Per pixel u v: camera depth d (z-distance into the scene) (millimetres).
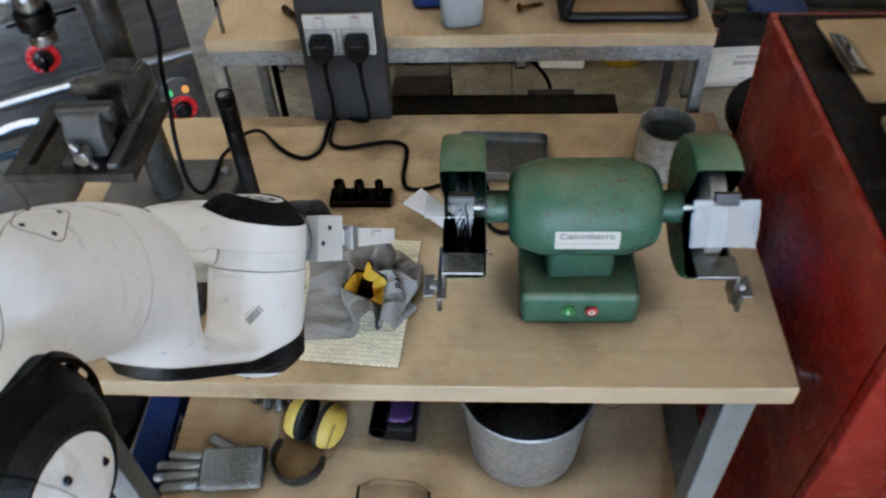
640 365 1048
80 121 932
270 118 1458
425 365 1063
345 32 1301
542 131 1396
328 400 1739
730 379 1026
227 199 777
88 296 477
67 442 401
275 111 1771
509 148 1362
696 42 1334
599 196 974
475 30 1355
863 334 964
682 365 1044
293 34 1373
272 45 1375
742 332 1077
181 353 610
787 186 1220
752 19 2743
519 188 994
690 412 1905
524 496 1564
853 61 1152
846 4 3135
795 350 1184
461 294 1146
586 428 1663
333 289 1148
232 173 1300
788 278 1215
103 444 427
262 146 1402
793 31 1248
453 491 1578
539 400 1052
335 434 1617
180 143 1419
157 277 539
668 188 1104
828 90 1137
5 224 459
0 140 1992
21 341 439
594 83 2851
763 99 1327
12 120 1975
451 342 1088
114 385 1074
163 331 570
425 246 1216
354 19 1277
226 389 1067
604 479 1581
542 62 2903
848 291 1007
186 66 2082
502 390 1038
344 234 955
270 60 1400
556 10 1390
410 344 1089
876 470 1078
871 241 944
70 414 410
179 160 1147
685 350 1061
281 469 1627
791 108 1202
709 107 2727
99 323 490
